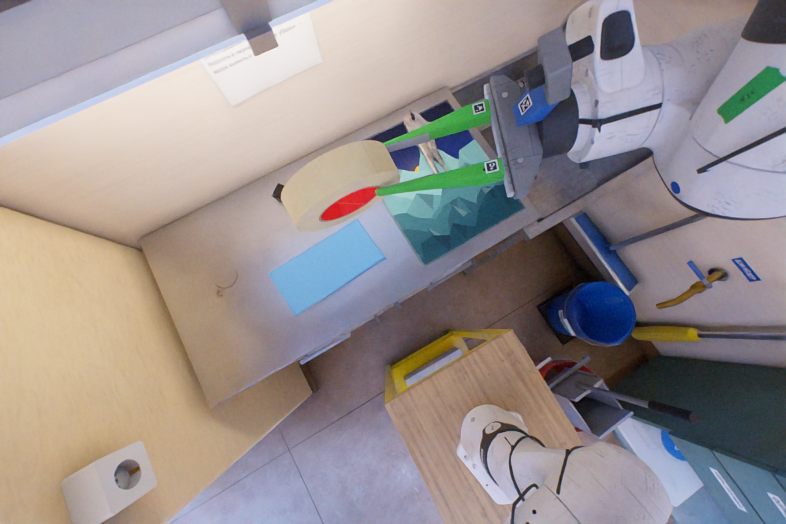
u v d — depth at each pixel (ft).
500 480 1.655
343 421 4.586
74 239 1.855
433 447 2.299
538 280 5.086
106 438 1.415
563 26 2.422
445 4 1.889
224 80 1.585
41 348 1.361
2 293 1.332
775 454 2.413
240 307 2.185
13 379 1.206
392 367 4.346
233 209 2.349
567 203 3.683
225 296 2.201
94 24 0.634
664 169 0.824
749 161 0.608
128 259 2.216
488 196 2.388
